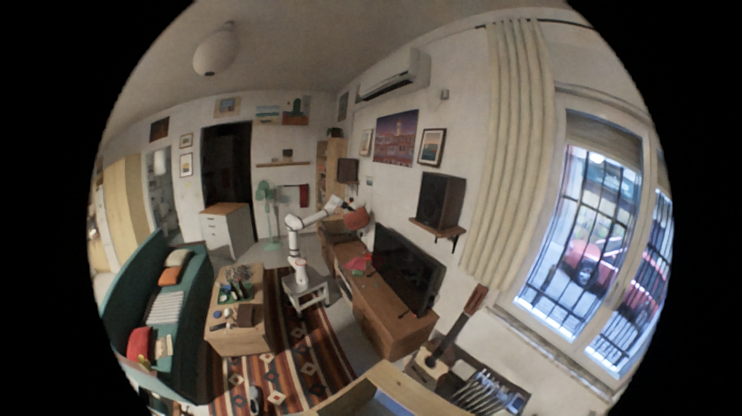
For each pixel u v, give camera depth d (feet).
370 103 5.377
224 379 2.380
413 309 3.776
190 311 3.055
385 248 4.639
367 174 6.340
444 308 3.816
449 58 2.540
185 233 6.518
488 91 2.163
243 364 3.119
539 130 1.313
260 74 4.607
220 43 1.114
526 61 1.038
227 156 10.586
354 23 2.483
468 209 3.091
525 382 1.786
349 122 7.314
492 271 2.176
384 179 5.425
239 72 3.799
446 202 2.725
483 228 2.227
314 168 9.806
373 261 5.367
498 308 2.675
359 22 2.447
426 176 2.879
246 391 2.405
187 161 5.388
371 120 5.654
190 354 2.088
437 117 3.308
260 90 6.286
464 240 3.245
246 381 2.681
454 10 1.524
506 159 1.777
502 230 1.968
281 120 7.702
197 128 5.095
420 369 3.356
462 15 1.613
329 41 3.297
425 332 3.960
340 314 5.855
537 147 1.397
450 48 2.402
